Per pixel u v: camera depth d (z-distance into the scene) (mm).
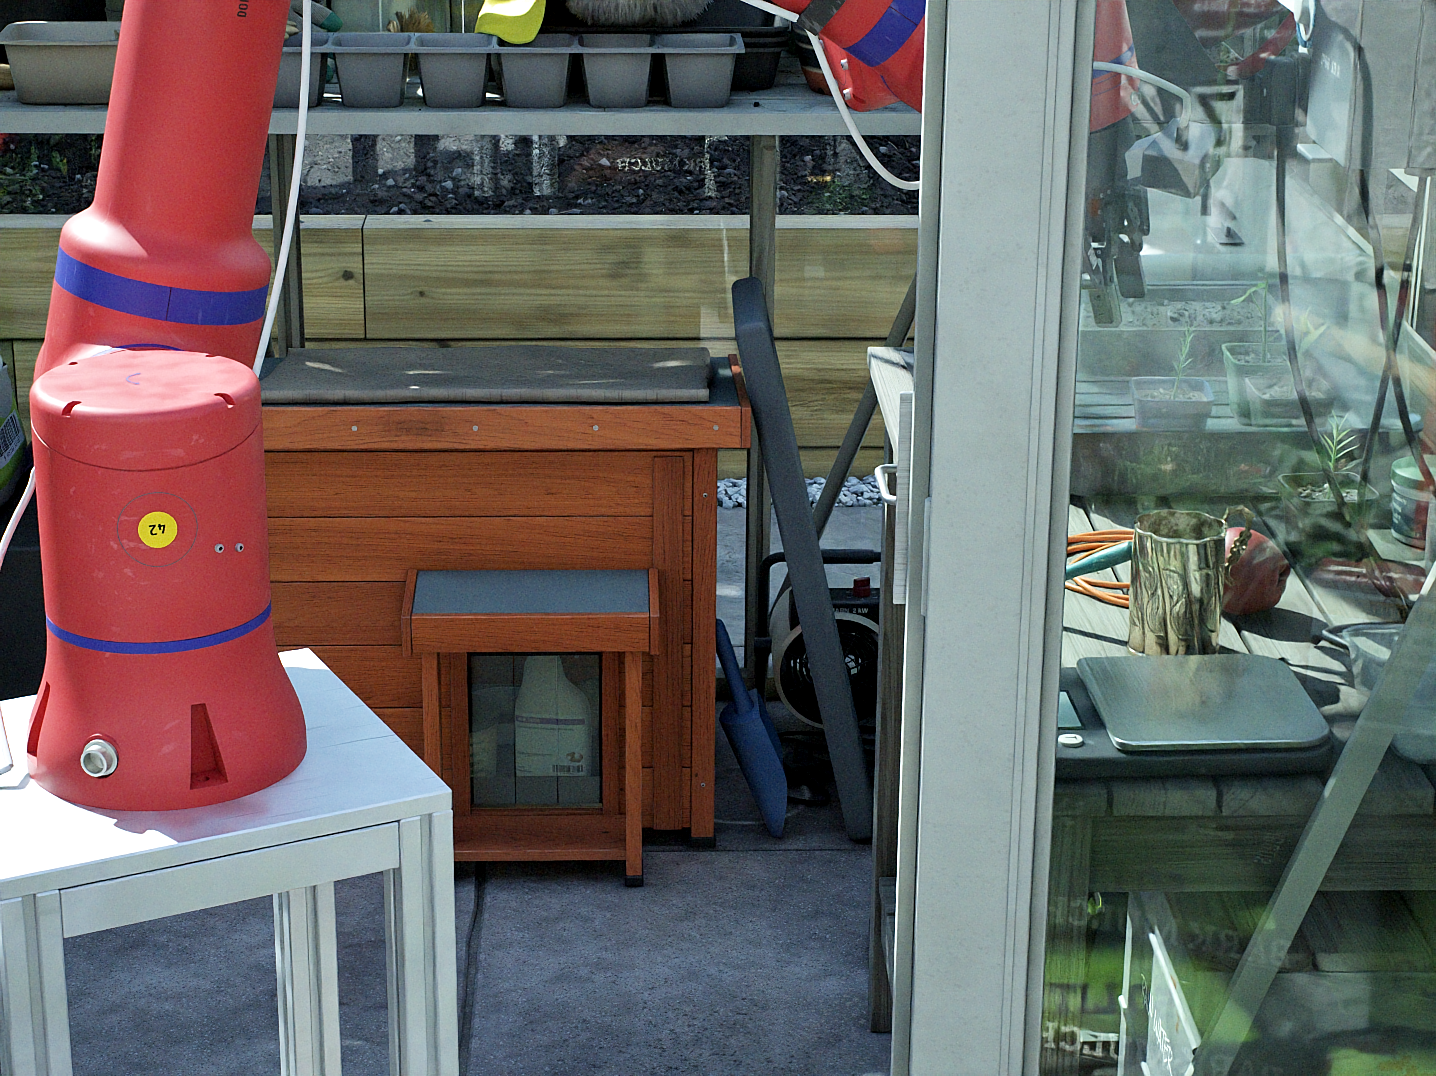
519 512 3584
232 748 2016
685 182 5297
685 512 3592
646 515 3592
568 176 5326
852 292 5014
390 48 3406
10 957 1923
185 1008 3335
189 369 2023
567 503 3583
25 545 3624
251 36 2078
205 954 3459
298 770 2069
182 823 1985
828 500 4109
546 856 3621
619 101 3456
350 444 3496
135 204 2101
